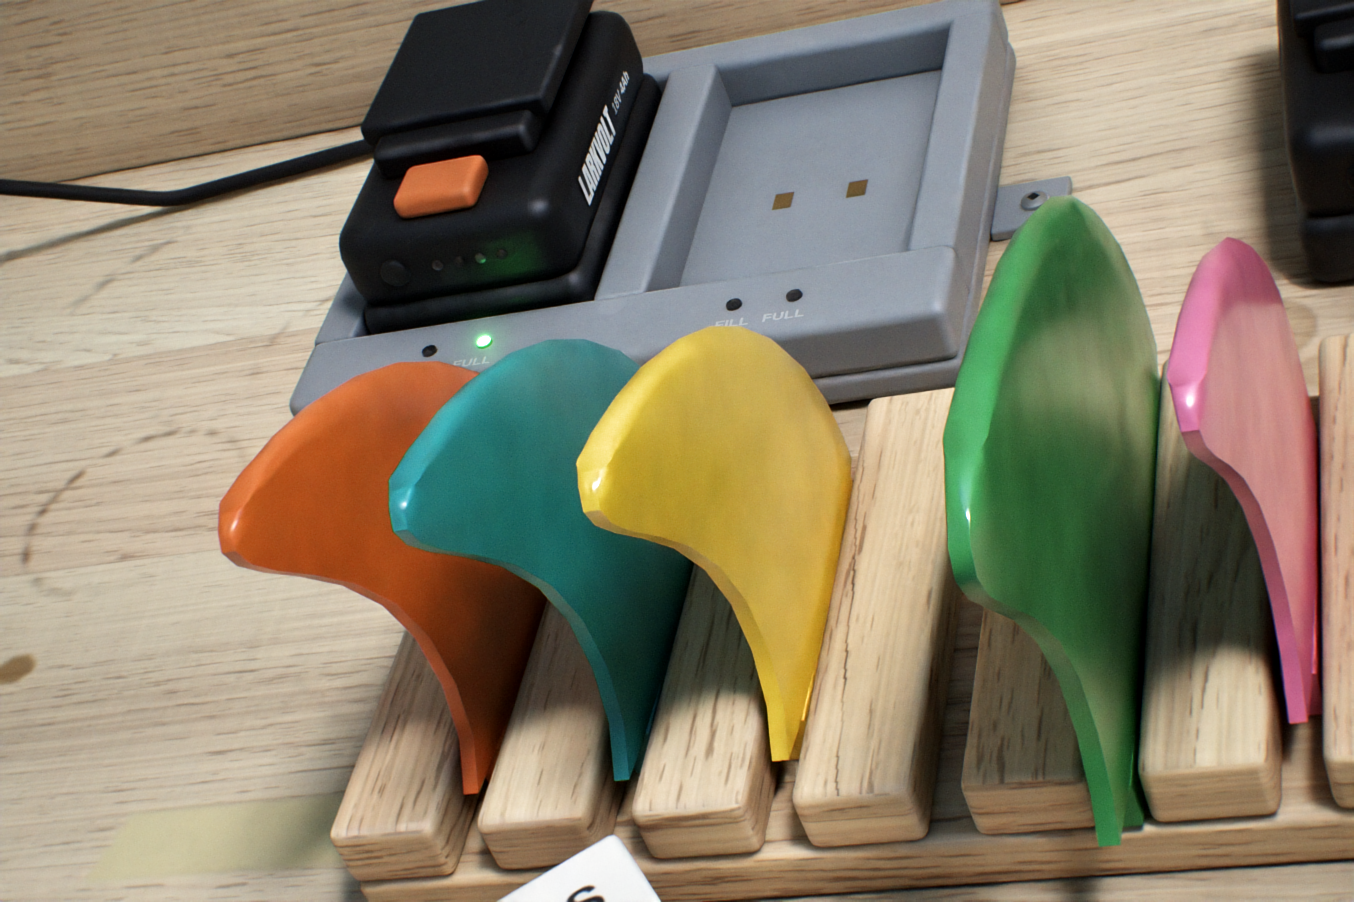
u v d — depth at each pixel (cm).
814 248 74.9
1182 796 52.6
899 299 68.4
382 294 75.3
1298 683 52.6
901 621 58.2
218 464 78.9
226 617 72.6
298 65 92.0
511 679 61.1
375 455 55.7
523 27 77.8
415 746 60.3
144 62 93.2
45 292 91.4
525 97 74.4
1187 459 59.3
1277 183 72.4
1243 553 56.3
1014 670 55.8
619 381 59.8
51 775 69.5
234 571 74.2
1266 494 50.5
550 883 53.7
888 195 75.8
